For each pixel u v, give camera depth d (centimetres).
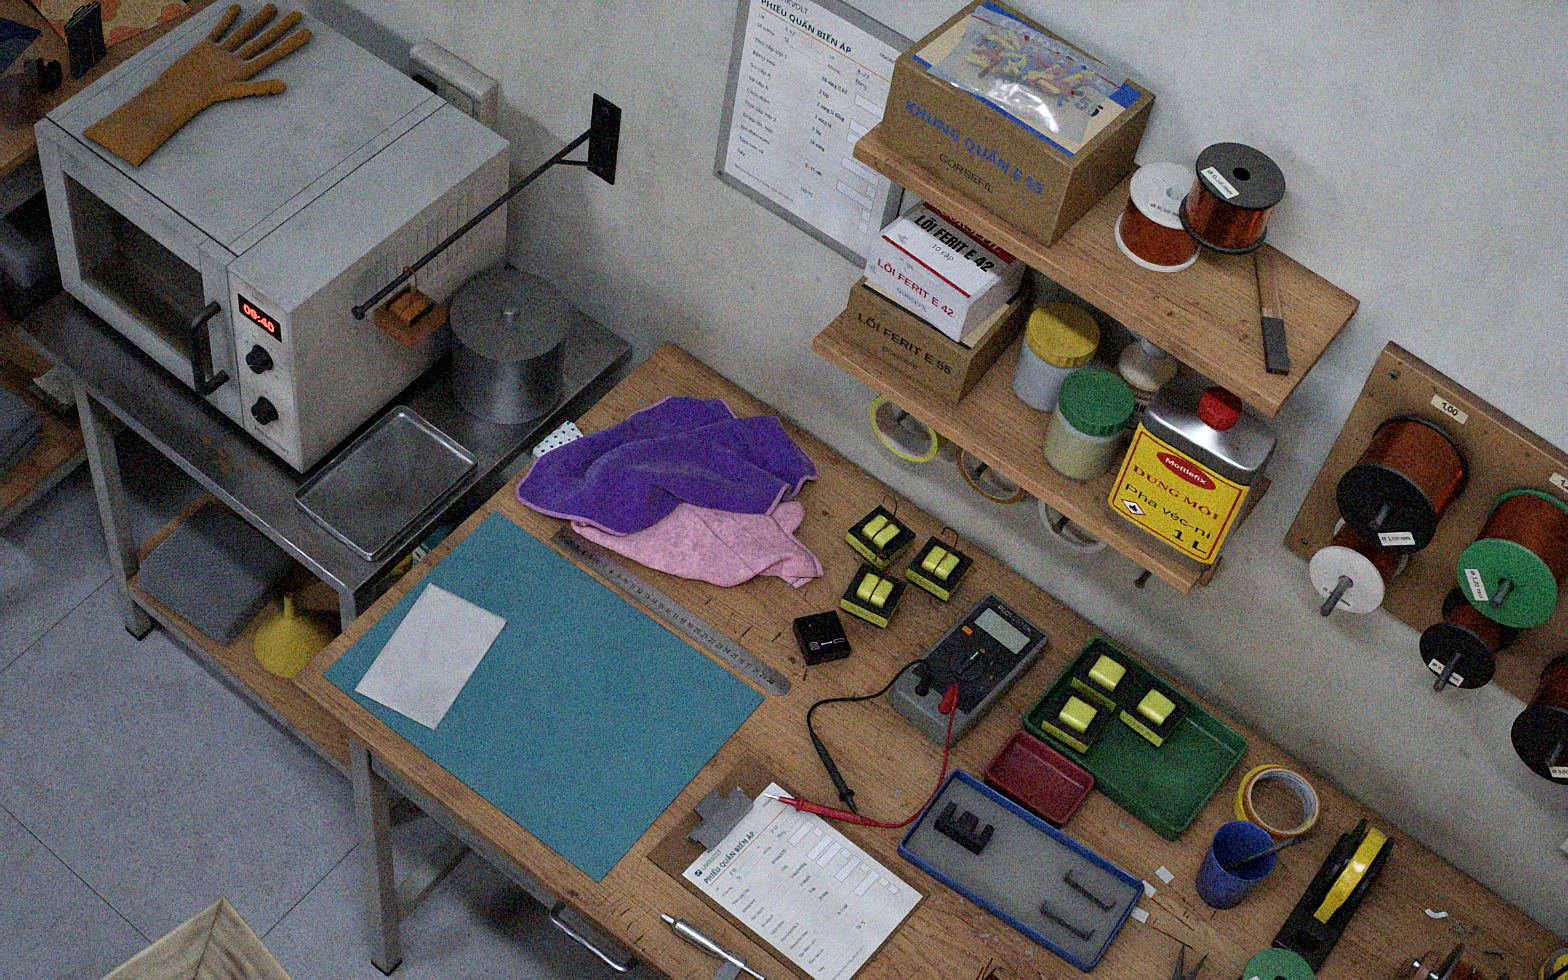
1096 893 215.4
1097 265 182.4
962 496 238.4
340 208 225.3
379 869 251.6
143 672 299.6
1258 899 218.3
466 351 240.5
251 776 292.3
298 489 236.3
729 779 218.0
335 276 219.5
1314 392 195.4
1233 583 219.2
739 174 226.2
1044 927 212.2
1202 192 174.5
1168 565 197.9
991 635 229.6
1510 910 221.5
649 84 226.8
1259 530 211.8
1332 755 226.4
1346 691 218.6
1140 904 216.1
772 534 235.7
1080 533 229.7
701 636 228.5
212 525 292.0
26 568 307.1
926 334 201.9
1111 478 203.4
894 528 235.8
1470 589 183.9
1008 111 178.0
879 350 207.5
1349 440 193.9
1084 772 222.1
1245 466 185.4
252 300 219.1
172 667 300.9
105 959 271.5
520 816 211.9
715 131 225.0
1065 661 233.5
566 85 235.7
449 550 230.5
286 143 230.3
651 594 230.9
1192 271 183.8
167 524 296.9
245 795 290.3
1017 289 206.2
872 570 232.8
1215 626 225.3
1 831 280.2
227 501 237.8
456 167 231.5
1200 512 191.7
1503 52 159.4
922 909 212.3
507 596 227.8
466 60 244.2
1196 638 228.6
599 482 232.6
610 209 245.3
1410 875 222.6
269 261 219.3
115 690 297.0
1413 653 208.7
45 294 303.3
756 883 211.1
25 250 295.9
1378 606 207.7
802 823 216.1
